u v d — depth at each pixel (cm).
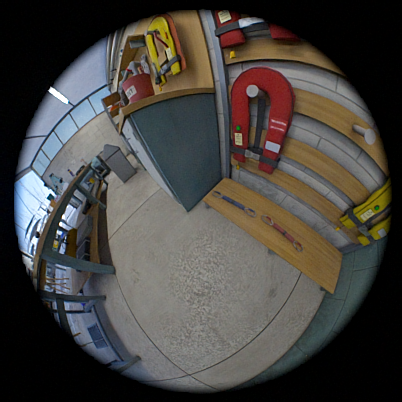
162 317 37.8
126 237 84.1
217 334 27.5
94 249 56.7
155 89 55.1
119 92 35.9
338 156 14.5
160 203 102.5
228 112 42.2
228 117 44.7
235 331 26.9
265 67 10.7
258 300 37.8
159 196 109.5
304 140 26.0
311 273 28.1
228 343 21.1
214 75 28.2
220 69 21.6
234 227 72.5
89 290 41.7
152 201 107.1
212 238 71.0
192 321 35.9
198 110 40.9
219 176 97.0
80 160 157.9
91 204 113.3
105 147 96.9
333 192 24.0
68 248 42.9
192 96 33.1
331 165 18.9
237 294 44.0
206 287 50.7
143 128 29.4
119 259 69.4
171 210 93.9
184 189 69.4
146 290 51.5
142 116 25.9
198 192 84.4
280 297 33.8
